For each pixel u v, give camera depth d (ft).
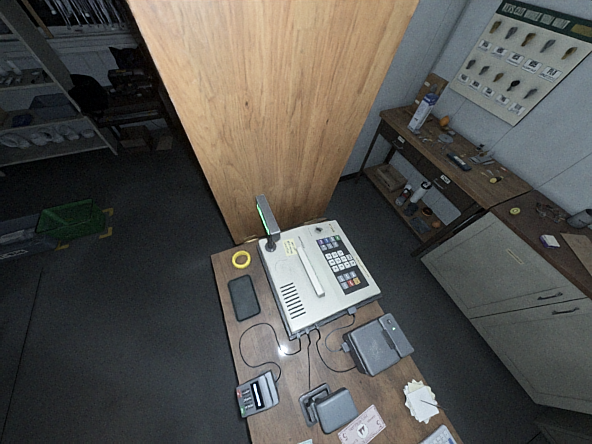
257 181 2.162
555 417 4.457
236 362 2.500
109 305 5.532
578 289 3.434
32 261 6.087
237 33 1.066
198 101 1.274
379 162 8.488
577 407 3.924
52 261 6.114
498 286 4.592
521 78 4.219
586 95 3.602
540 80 3.997
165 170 8.387
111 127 8.217
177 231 6.867
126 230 6.798
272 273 2.554
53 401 4.442
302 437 2.171
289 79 1.374
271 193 2.456
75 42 6.801
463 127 5.478
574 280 3.419
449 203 6.458
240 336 2.653
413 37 4.823
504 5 4.132
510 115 4.537
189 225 7.016
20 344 4.968
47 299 5.541
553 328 3.917
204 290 5.863
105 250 6.381
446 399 4.776
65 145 8.206
